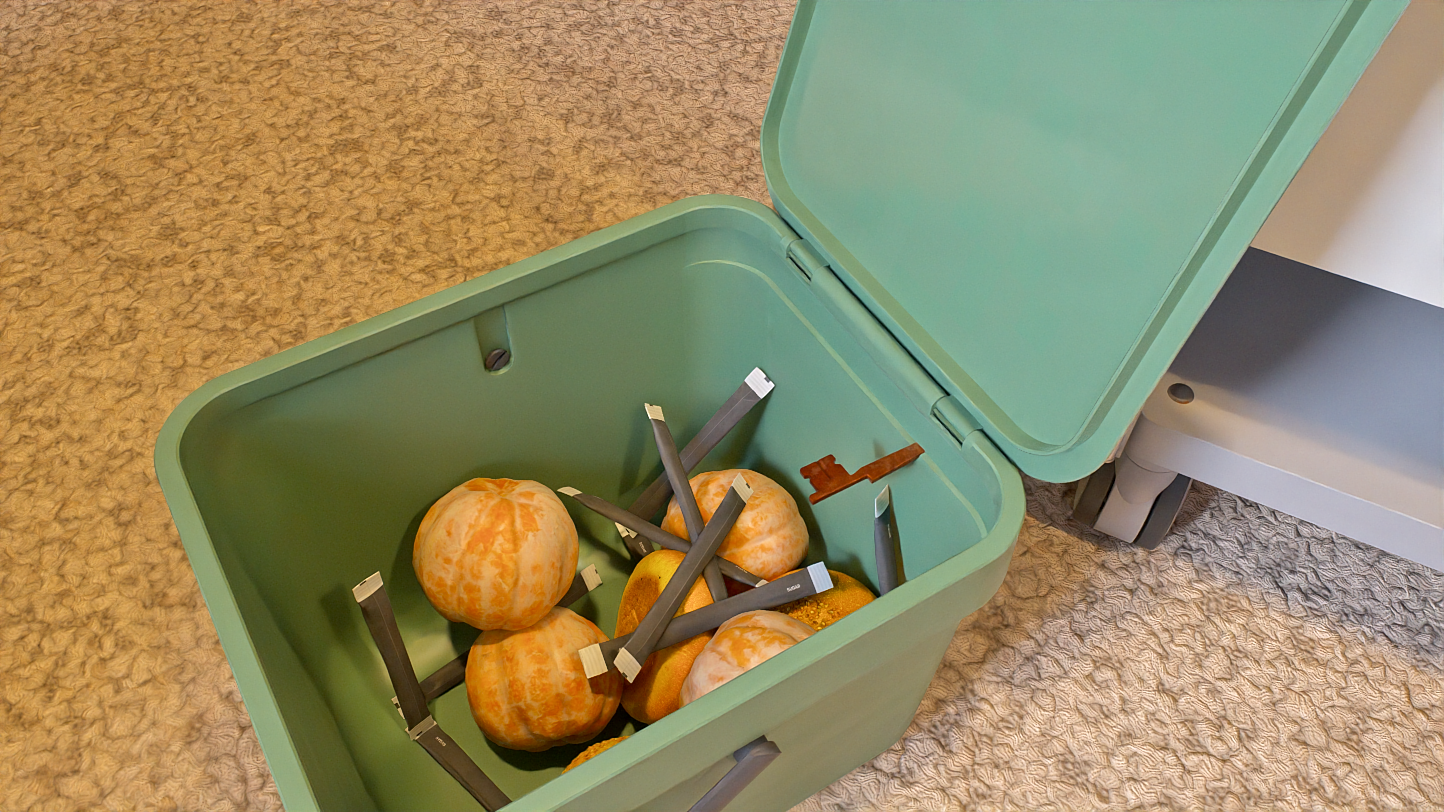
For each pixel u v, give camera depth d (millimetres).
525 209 757
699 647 493
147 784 515
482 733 531
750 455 592
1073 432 381
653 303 508
